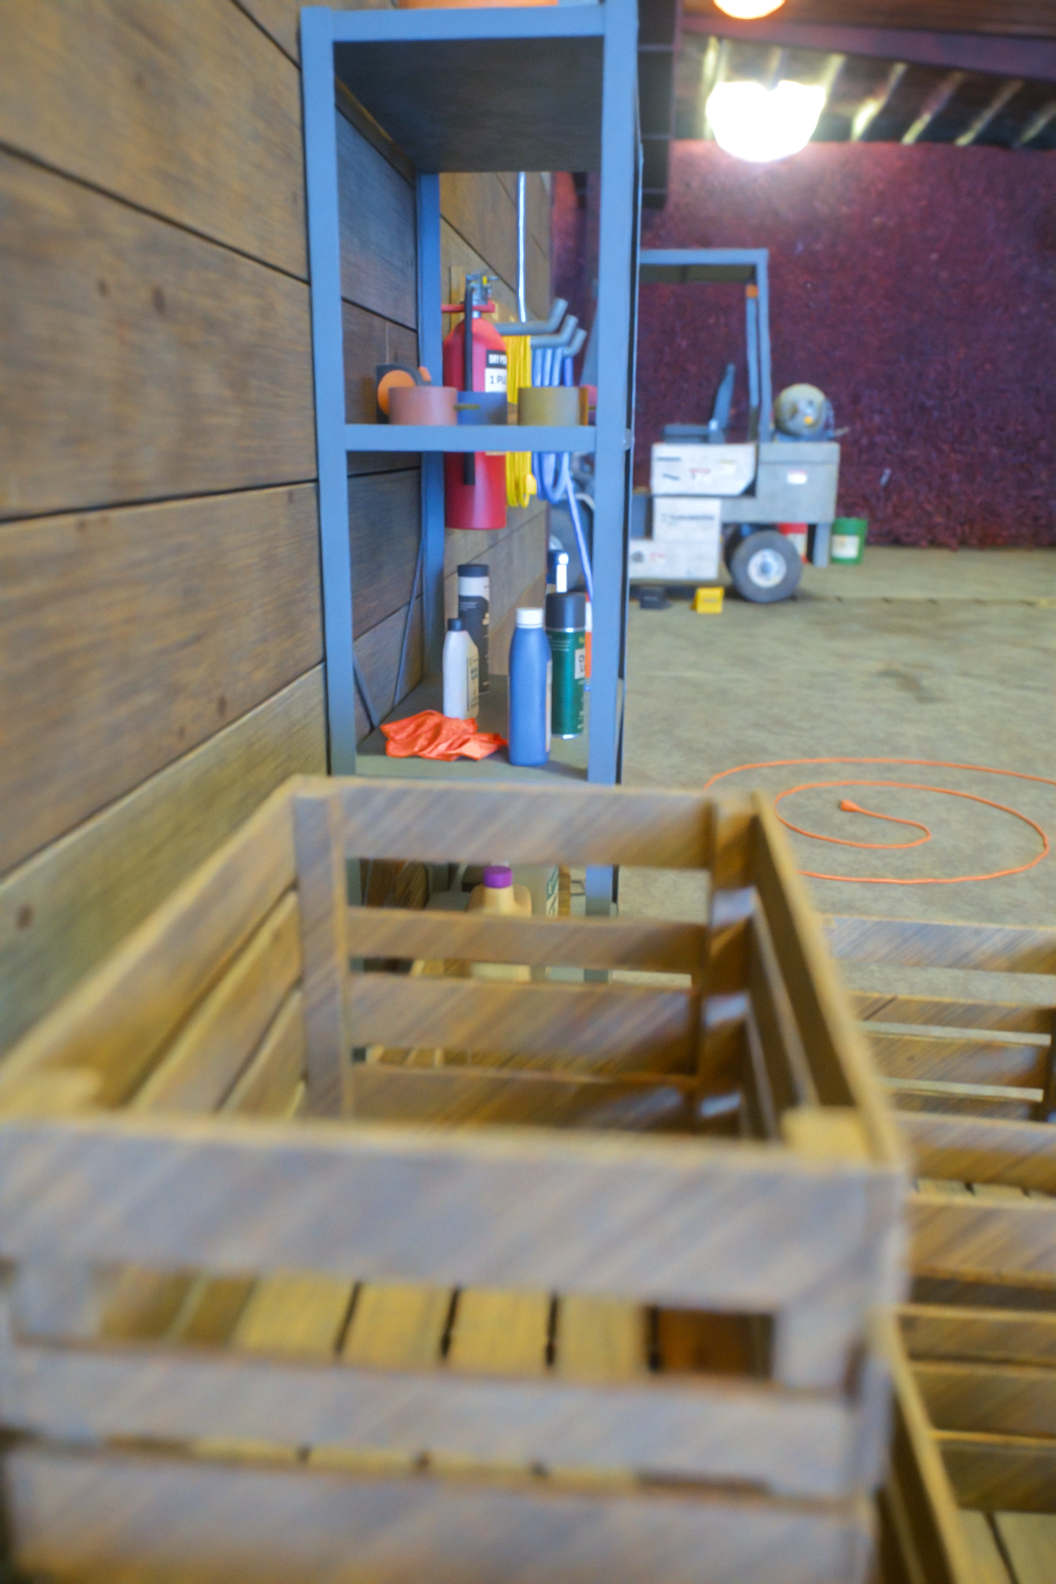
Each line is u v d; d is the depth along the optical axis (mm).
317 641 1621
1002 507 12404
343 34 1426
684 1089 948
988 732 4377
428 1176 443
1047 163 17516
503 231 3384
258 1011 807
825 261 16107
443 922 925
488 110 1730
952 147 18096
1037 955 1484
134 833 1057
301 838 882
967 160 17666
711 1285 446
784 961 692
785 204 17033
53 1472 499
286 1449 680
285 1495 492
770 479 7466
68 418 905
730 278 8037
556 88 1617
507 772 1699
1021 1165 1058
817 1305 445
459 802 896
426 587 2347
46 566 884
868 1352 452
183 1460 498
